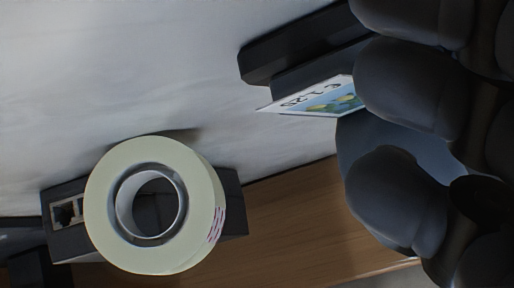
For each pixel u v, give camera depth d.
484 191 0.115
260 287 0.521
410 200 0.115
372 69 0.113
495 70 0.098
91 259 0.428
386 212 0.116
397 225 0.116
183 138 0.378
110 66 0.263
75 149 0.356
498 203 0.113
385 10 0.101
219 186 0.360
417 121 0.113
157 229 0.399
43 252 0.550
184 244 0.346
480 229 0.110
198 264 0.550
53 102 0.286
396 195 0.116
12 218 0.477
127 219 0.364
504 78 0.098
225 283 0.537
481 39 0.097
